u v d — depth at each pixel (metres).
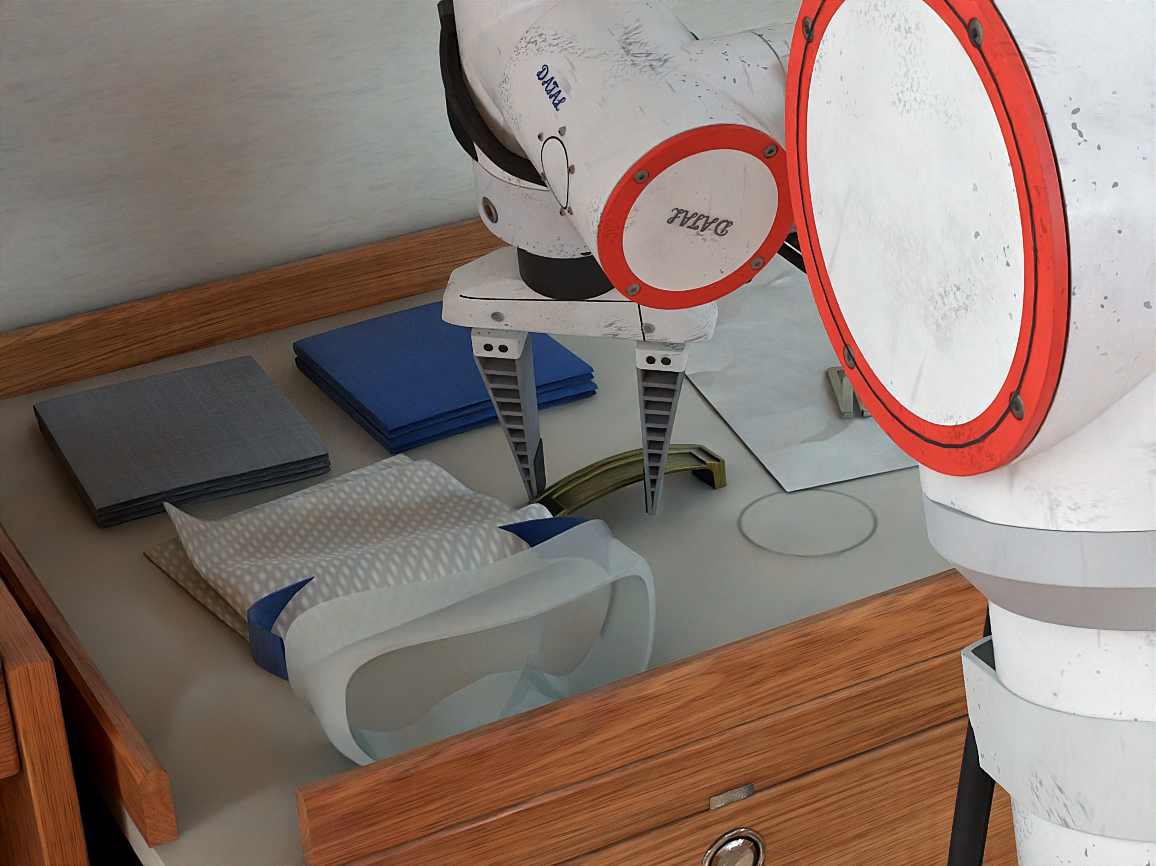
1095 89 0.462
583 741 0.974
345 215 1.397
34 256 1.317
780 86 0.888
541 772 0.970
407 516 1.171
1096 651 0.518
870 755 1.081
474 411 1.261
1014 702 0.545
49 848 0.967
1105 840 0.530
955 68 0.478
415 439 1.243
